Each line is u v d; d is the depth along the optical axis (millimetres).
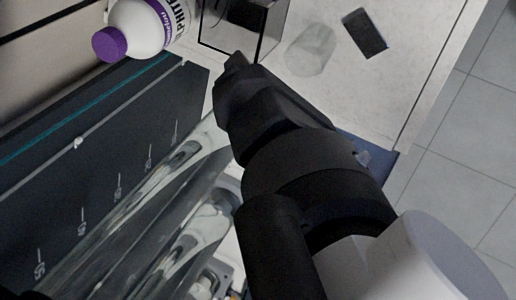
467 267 228
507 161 1513
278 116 335
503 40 1354
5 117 642
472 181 1596
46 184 711
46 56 666
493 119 1470
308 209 268
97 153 812
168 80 950
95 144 793
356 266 233
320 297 217
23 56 626
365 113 626
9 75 617
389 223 281
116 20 543
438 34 540
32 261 764
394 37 563
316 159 297
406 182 1705
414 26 548
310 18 596
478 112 1480
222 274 1440
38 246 762
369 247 241
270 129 337
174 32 582
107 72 745
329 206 268
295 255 233
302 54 624
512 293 1734
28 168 656
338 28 587
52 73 692
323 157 298
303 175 288
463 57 1422
